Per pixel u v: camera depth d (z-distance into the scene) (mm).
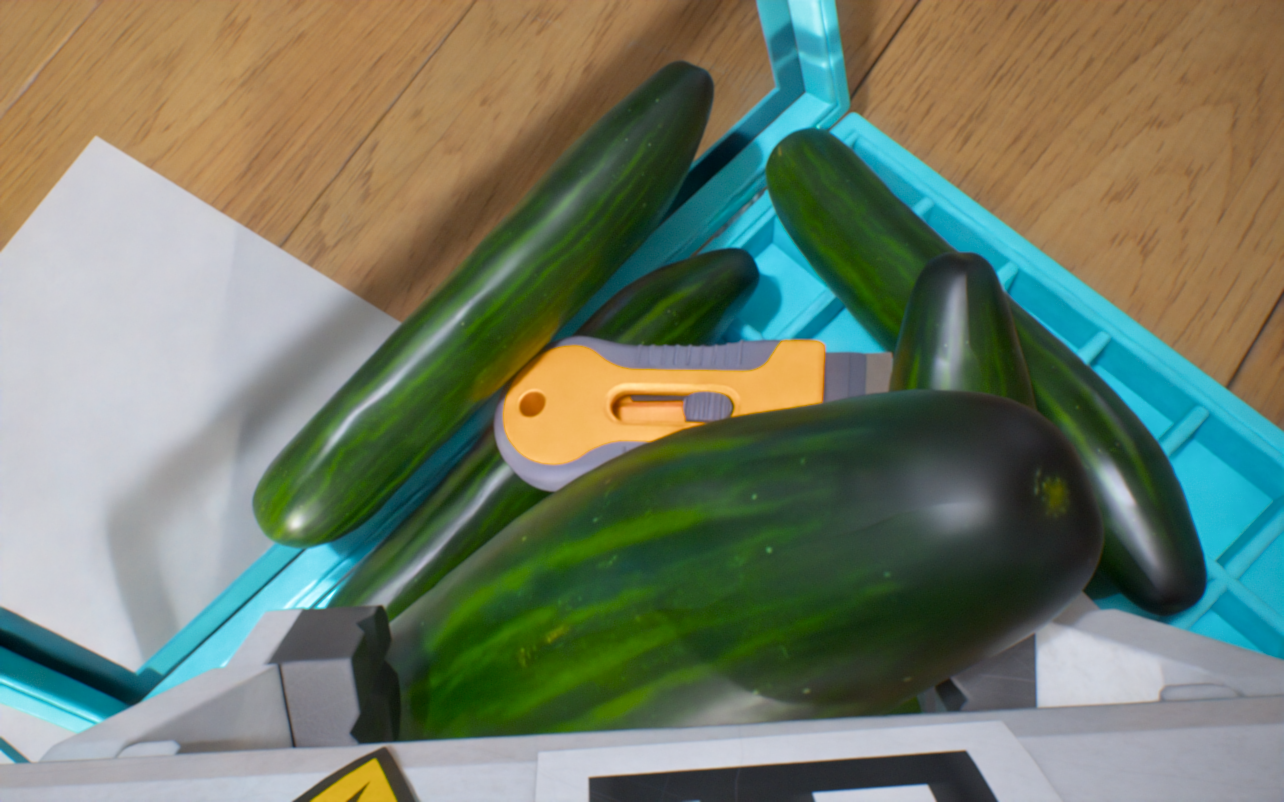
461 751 82
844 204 366
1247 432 353
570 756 79
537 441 341
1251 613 339
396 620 152
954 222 400
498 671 124
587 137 340
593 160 334
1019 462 88
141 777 84
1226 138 416
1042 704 110
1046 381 309
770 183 394
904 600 91
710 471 105
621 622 109
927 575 89
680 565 104
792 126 411
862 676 97
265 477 343
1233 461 368
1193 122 421
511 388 355
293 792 79
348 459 333
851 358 323
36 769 88
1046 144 429
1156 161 418
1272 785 66
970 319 281
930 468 89
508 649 123
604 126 338
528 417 347
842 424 98
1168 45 433
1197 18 435
